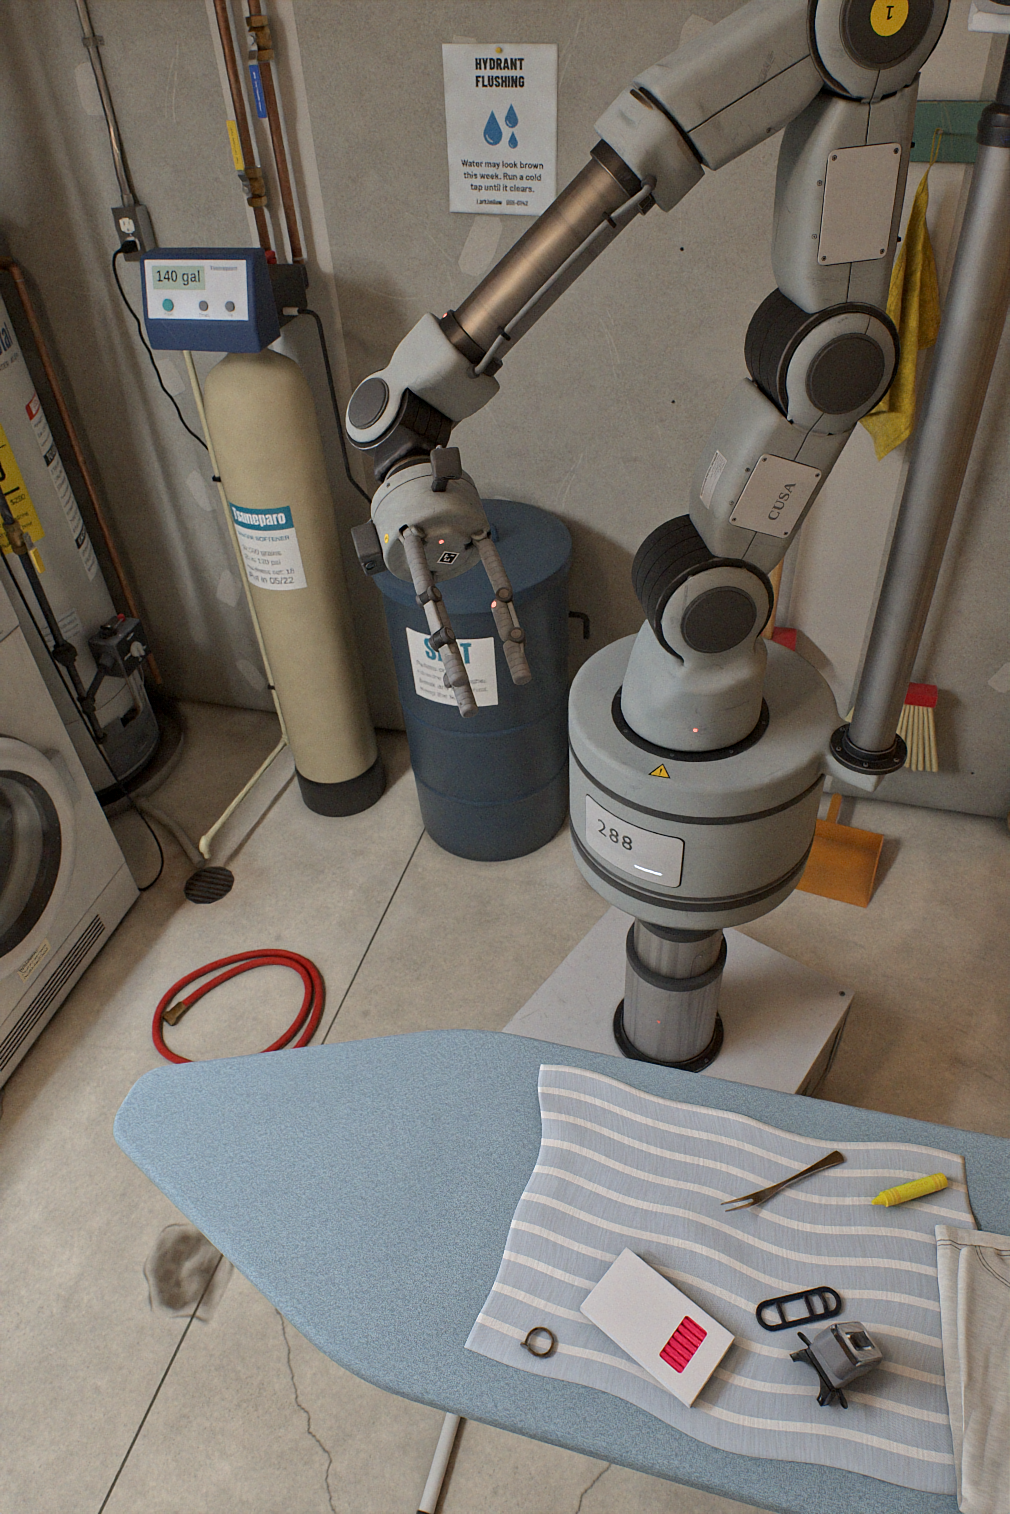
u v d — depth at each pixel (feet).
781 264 2.914
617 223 2.690
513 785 7.632
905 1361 2.729
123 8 5.972
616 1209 3.111
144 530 8.752
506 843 8.049
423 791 8.034
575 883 7.961
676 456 6.923
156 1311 5.623
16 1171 6.321
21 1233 6.007
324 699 7.849
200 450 8.018
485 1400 2.721
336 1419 5.160
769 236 5.842
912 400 5.938
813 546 7.074
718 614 3.426
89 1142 6.456
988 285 2.583
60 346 7.730
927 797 8.264
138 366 7.655
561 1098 3.410
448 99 5.826
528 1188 3.178
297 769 8.583
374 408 2.915
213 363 7.457
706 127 2.509
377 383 2.930
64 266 7.258
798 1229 3.029
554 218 2.686
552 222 2.689
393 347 6.975
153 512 8.587
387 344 6.973
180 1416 5.202
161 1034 7.074
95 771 8.718
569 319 6.503
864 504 6.762
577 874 8.033
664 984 4.979
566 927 7.623
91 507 8.748
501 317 2.802
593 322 6.472
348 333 6.999
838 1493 2.504
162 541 8.778
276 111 5.994
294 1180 3.243
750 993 5.840
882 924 7.468
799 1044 5.560
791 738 3.842
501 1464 4.965
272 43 5.882
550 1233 3.063
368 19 5.662
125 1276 5.783
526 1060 3.541
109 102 6.347
